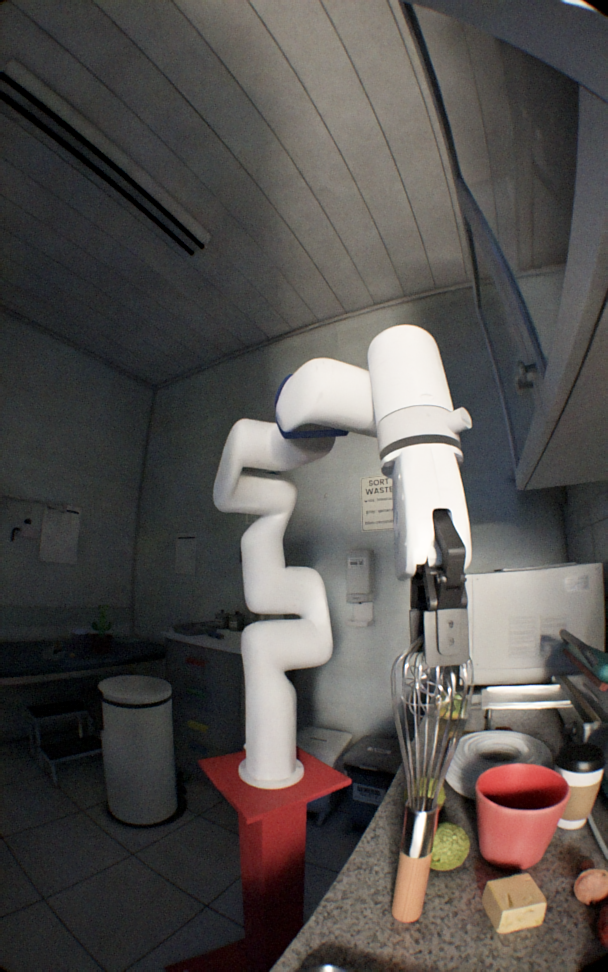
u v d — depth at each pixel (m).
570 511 1.191
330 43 0.618
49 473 2.085
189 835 1.039
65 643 1.866
